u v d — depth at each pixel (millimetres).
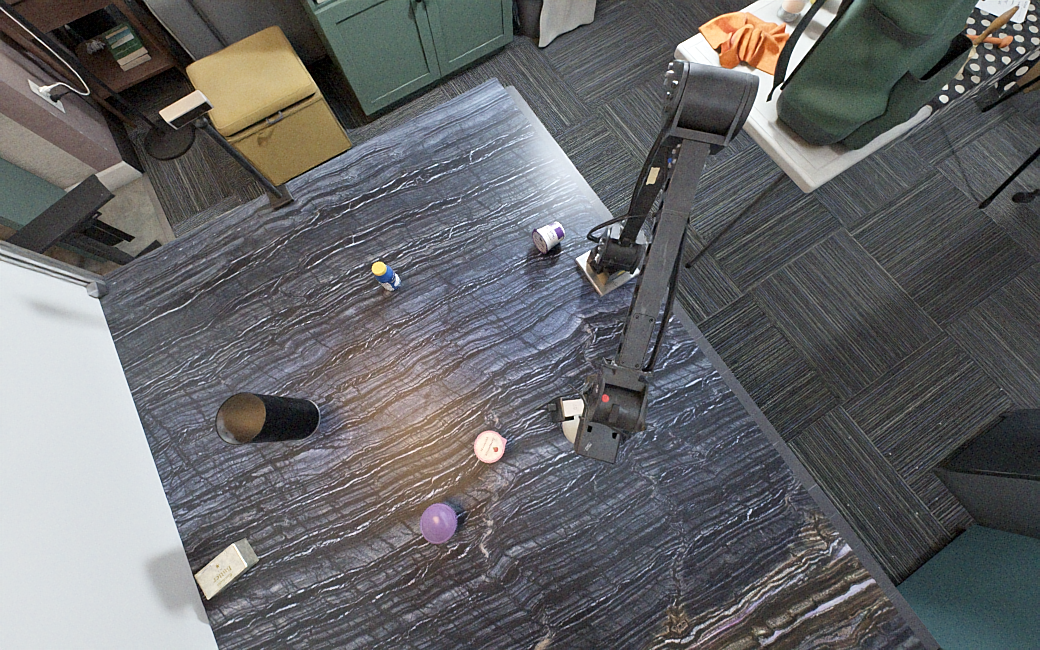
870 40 794
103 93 1827
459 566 826
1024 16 1112
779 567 811
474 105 1127
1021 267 1696
